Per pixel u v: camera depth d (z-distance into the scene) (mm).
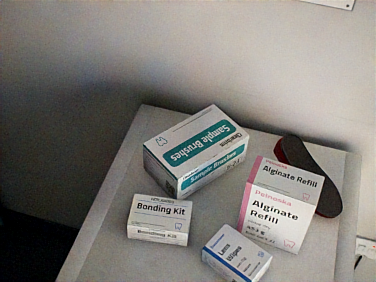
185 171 1066
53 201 1840
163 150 1101
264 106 1250
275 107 1242
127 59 1264
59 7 1207
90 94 1390
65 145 1583
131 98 1357
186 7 1111
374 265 1584
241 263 973
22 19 1266
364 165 1297
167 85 1289
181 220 1029
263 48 1131
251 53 1150
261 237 1051
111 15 1182
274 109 1248
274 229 1016
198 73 1233
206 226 1082
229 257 980
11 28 1297
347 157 1224
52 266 1936
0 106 1535
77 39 1262
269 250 1051
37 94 1450
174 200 1060
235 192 1143
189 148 1108
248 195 974
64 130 1532
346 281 1013
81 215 1856
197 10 1109
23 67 1387
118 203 1110
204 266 1021
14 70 1405
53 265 1939
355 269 1627
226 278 996
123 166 1177
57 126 1528
